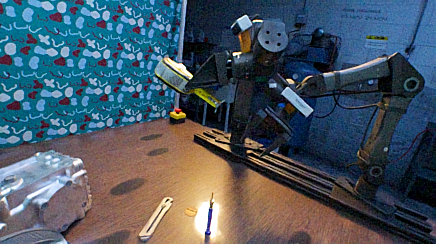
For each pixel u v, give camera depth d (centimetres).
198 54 393.5
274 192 65.5
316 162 260.7
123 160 71.8
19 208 31.0
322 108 266.1
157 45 104.9
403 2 188.9
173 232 45.3
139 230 44.3
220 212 53.9
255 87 301.1
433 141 166.7
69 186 38.4
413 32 188.6
